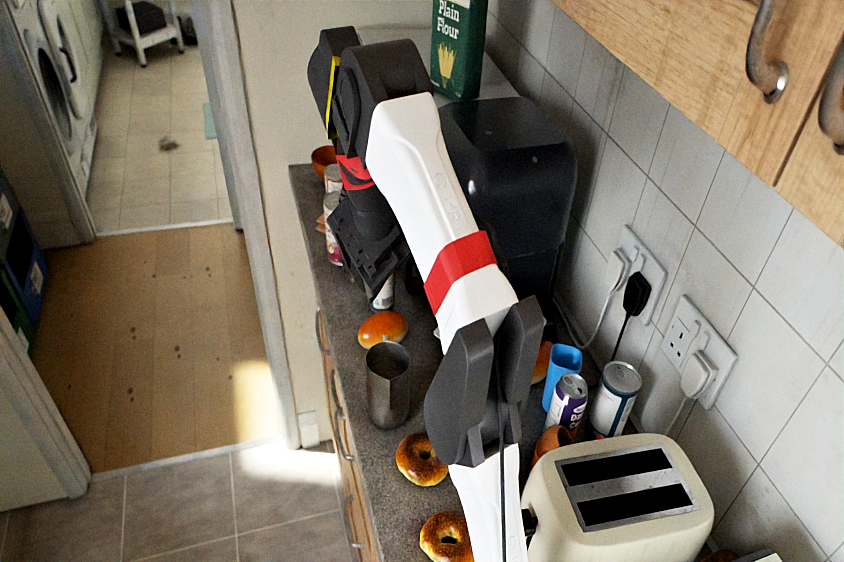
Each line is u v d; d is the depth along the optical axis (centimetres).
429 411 49.2
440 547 81.2
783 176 37.8
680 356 87.4
